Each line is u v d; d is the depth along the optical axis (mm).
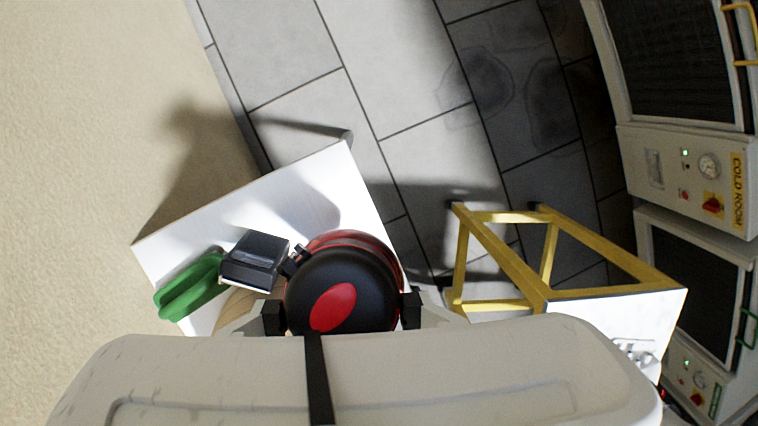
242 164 1154
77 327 354
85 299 385
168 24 930
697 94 635
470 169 1323
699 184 700
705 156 638
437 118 1267
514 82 1234
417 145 1293
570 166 1329
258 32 1160
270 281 400
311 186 491
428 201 1353
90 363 102
